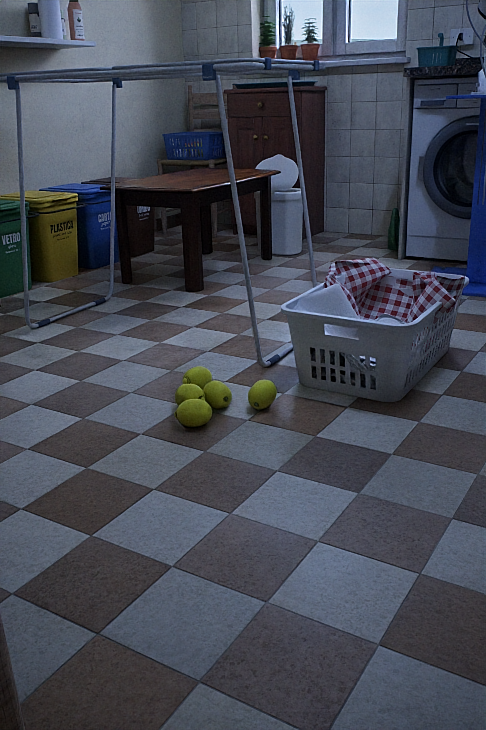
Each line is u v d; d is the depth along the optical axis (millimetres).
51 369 2269
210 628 1142
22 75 2445
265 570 1276
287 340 2463
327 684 1026
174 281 3305
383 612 1164
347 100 4037
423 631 1120
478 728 947
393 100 3902
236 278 3321
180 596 1217
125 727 967
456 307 2242
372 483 1548
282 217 3689
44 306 2971
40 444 1774
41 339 2559
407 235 3539
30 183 3619
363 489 1526
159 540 1373
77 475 1622
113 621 1164
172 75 2558
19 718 578
